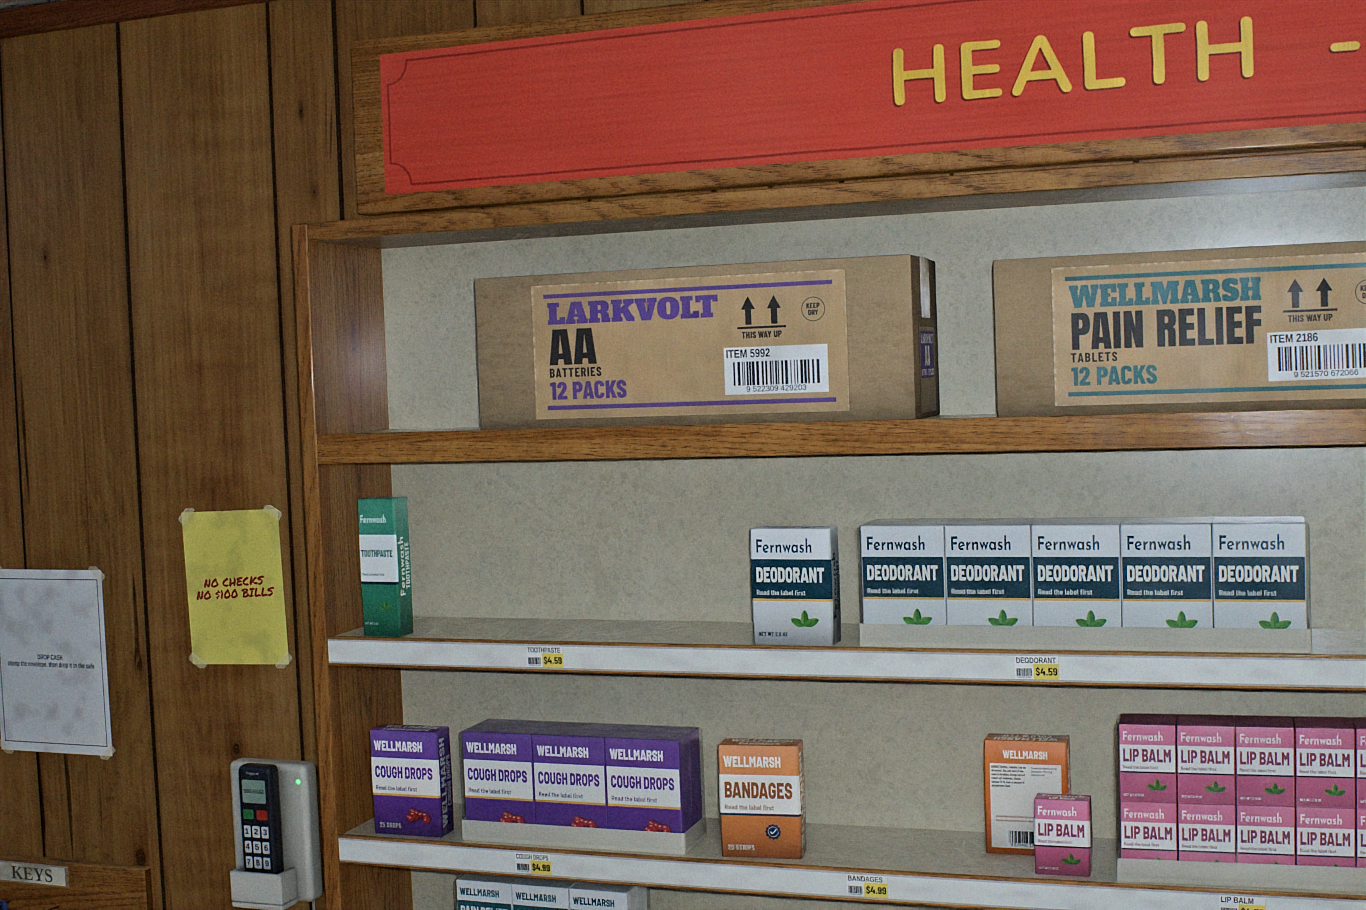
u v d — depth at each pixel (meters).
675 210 1.654
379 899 1.906
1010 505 1.722
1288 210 1.617
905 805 1.777
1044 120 1.669
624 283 1.690
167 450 2.068
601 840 1.740
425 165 1.895
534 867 1.746
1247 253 1.495
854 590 1.782
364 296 1.904
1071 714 1.714
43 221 2.111
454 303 1.916
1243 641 1.519
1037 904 1.575
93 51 2.071
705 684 1.843
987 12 1.681
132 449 2.085
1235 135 1.610
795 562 1.654
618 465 1.861
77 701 2.132
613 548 1.869
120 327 2.081
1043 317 1.561
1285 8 1.588
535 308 1.722
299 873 2.003
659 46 1.796
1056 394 1.560
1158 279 1.523
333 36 1.959
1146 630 1.548
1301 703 1.639
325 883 1.831
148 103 2.049
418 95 1.893
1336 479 1.617
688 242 1.820
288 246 1.995
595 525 1.875
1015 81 1.676
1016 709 1.732
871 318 1.615
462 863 1.773
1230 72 1.608
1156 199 1.657
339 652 1.807
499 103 1.861
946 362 1.736
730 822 1.694
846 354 1.624
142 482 2.083
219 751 2.068
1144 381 1.532
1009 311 1.571
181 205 2.041
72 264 2.099
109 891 2.115
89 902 2.127
